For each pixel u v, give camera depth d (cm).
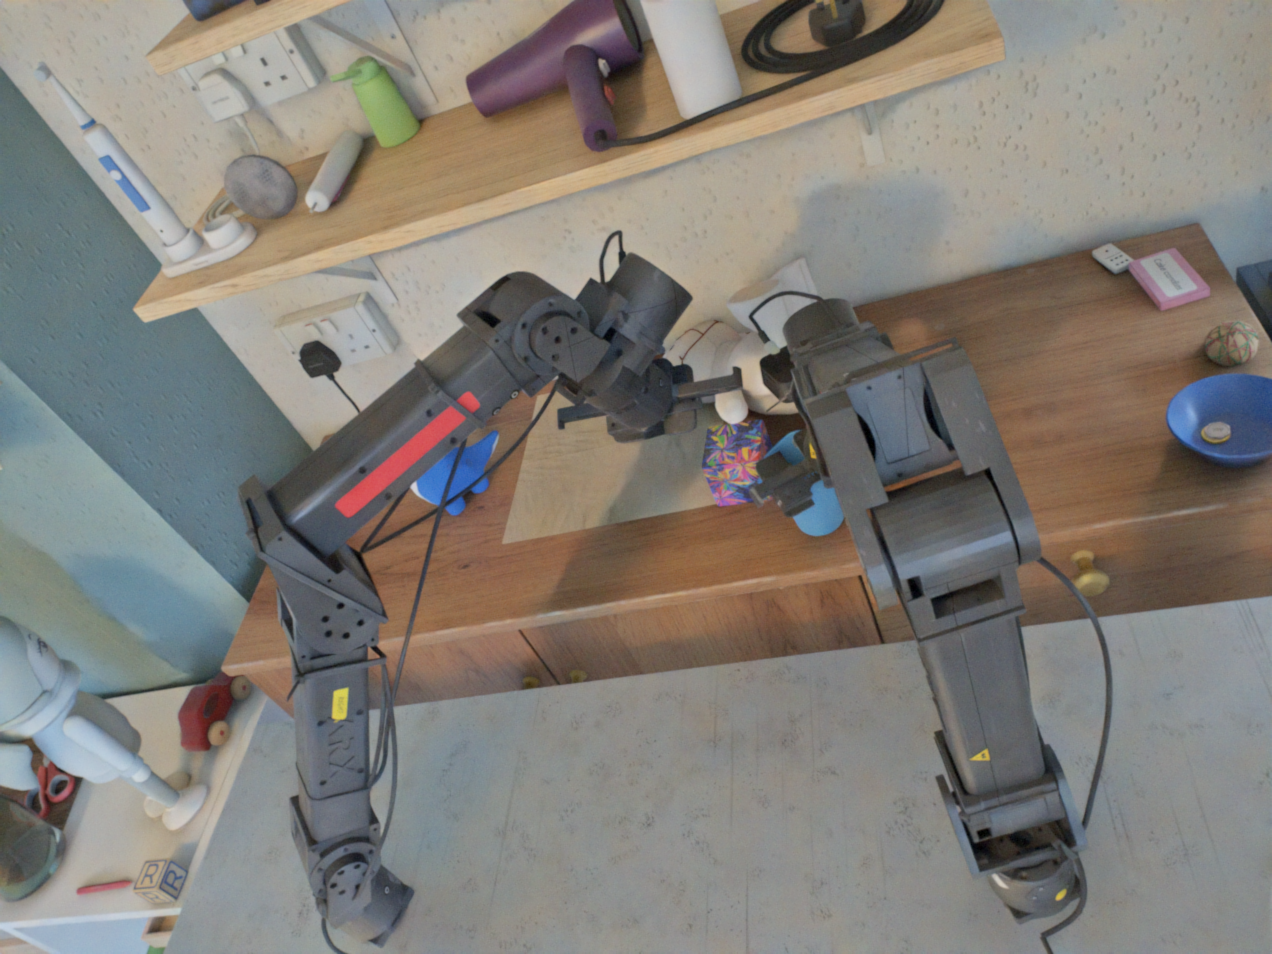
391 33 109.9
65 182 122.8
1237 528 92.4
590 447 127.6
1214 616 82.8
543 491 124.9
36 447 118.9
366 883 84.2
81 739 116.4
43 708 114.5
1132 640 83.8
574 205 123.5
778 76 90.2
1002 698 58.3
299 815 83.3
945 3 88.1
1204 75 106.3
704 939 79.4
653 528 113.3
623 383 76.2
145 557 132.6
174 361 134.0
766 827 83.9
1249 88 106.9
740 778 87.9
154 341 131.3
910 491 51.6
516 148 100.6
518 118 106.0
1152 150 112.5
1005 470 49.6
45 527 129.8
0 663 109.6
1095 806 75.8
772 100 87.3
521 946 84.5
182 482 131.0
